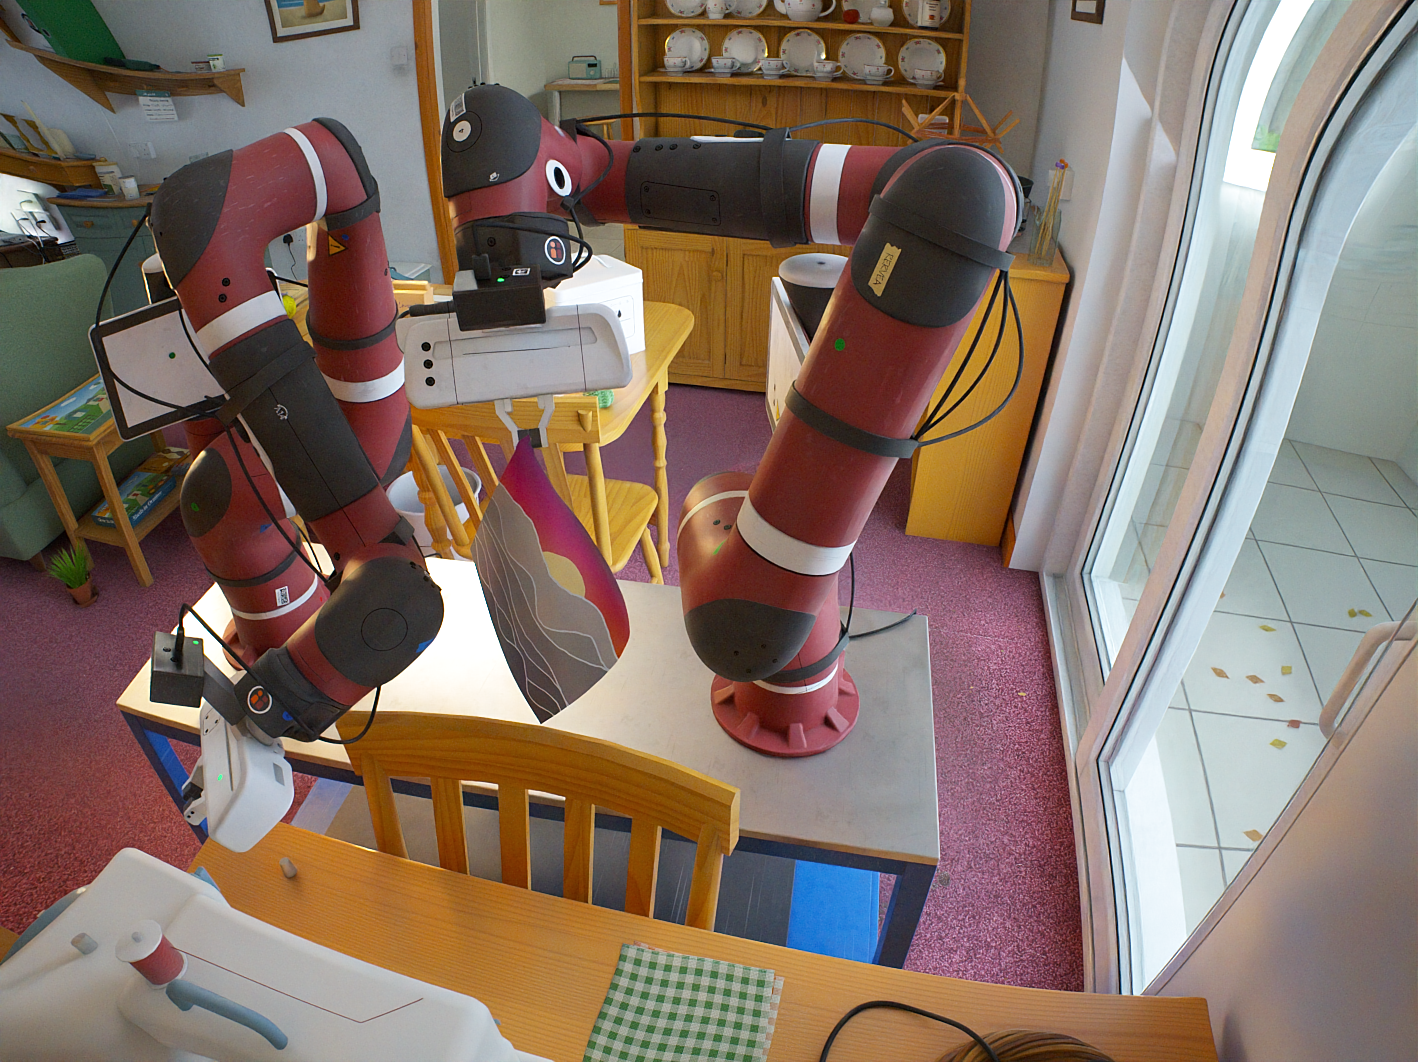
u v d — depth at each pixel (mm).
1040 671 2185
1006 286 617
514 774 884
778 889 1398
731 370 3458
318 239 838
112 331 863
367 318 903
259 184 695
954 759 1944
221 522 988
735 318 3319
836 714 1093
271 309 726
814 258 793
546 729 851
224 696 667
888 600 2420
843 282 603
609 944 825
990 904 1638
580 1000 776
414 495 2518
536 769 871
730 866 1433
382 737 868
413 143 3609
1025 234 2407
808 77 3039
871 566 2554
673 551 2610
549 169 710
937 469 2532
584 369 724
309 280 882
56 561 2284
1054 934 1577
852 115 3141
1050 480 2350
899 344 589
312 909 839
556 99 5555
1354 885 599
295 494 774
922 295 570
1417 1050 552
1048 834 1773
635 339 2014
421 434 1657
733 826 813
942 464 2518
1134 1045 714
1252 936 739
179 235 657
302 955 516
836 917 1462
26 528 2358
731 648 755
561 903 861
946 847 1750
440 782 914
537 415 1498
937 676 2167
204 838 1301
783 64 3055
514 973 796
